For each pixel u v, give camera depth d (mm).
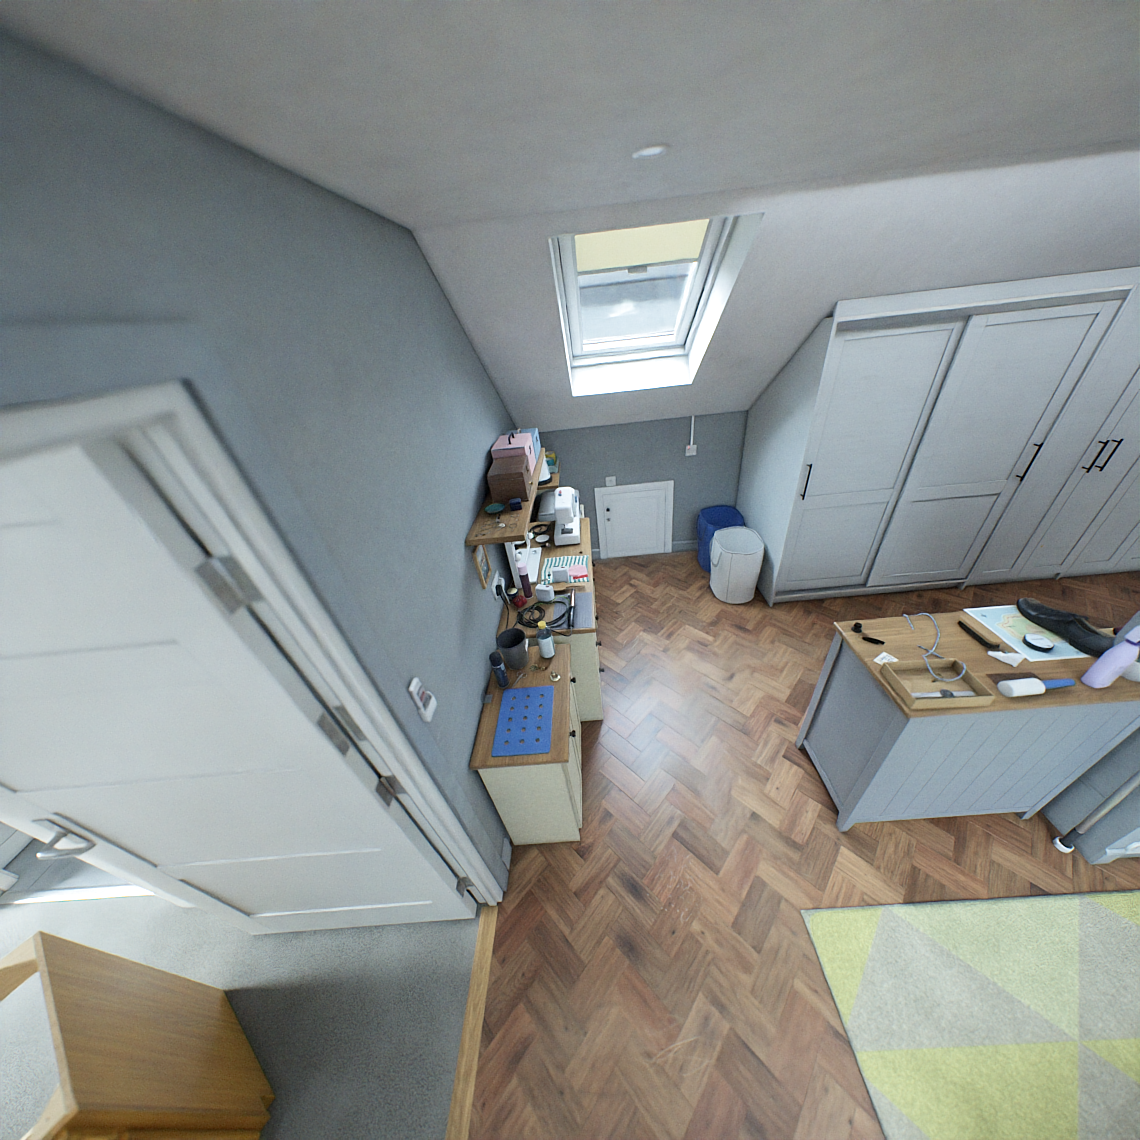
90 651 687
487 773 1427
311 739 854
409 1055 1298
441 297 1571
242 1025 1393
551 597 2038
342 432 855
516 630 1756
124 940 1632
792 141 928
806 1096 1159
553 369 2235
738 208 1359
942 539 2681
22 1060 1374
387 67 507
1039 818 1678
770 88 672
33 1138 751
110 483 518
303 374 752
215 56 454
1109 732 1313
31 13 373
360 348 956
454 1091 1227
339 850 1192
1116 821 1442
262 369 657
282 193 742
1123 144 1260
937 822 1702
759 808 1816
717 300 1925
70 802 969
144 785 936
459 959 1483
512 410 2682
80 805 978
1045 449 2315
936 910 1463
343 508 834
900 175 1295
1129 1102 1096
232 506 593
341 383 868
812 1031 1259
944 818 1712
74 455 495
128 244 475
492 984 1418
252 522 611
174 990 1262
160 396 496
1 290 366
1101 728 1298
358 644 820
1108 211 1510
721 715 2237
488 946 1503
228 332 600
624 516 3507
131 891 1779
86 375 412
